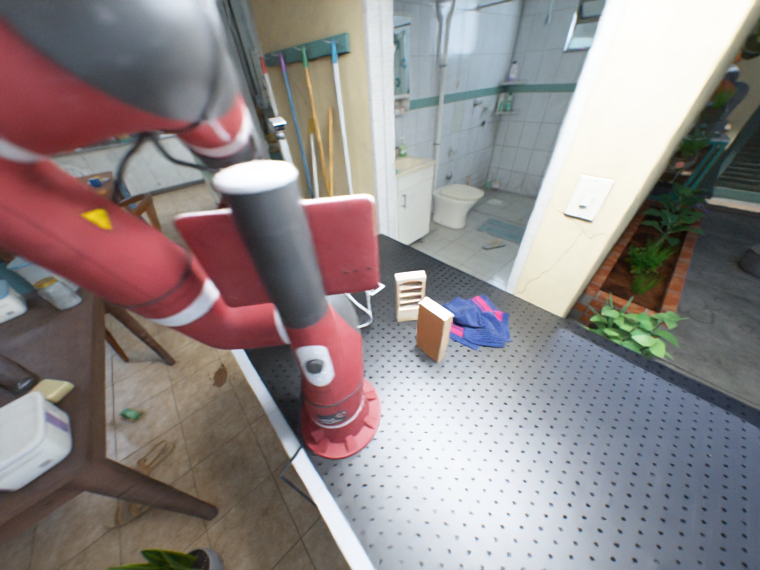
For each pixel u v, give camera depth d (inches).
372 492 20.56
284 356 31.32
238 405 58.09
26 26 5.33
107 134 7.62
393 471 21.56
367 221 13.25
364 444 22.93
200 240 12.71
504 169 141.03
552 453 21.83
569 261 33.43
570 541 17.74
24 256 8.57
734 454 20.92
